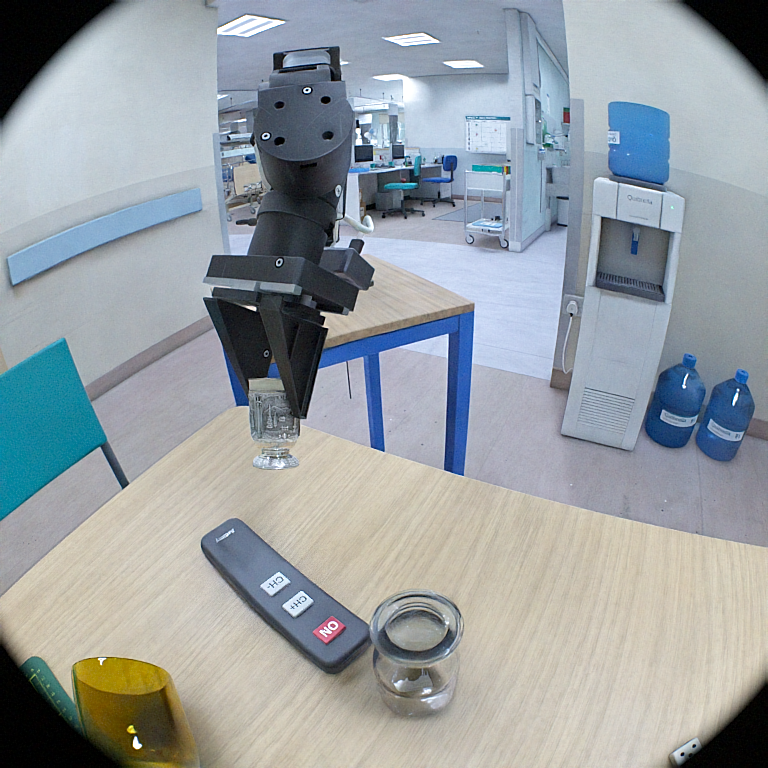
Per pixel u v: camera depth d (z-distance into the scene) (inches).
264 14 100.49
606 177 54.70
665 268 48.77
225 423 20.04
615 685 8.39
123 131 64.93
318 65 12.00
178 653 9.63
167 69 66.90
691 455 57.17
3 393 18.38
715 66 34.88
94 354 75.60
